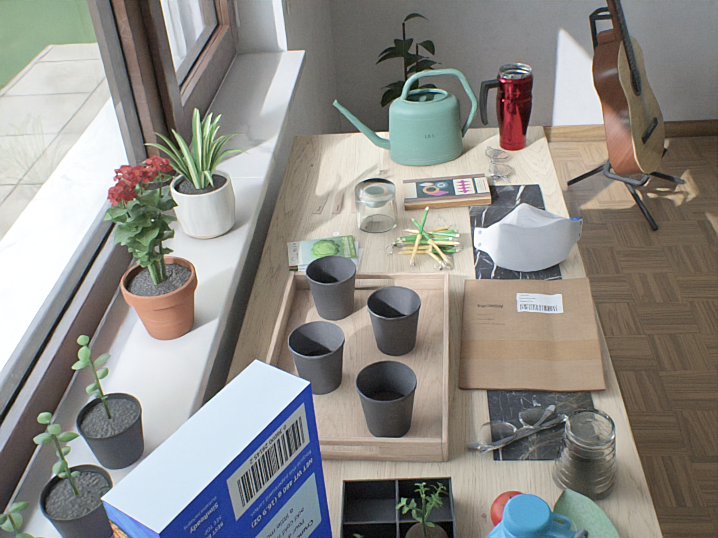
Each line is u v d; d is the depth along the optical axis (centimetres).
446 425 113.1
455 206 168.3
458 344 133.1
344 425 119.2
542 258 146.7
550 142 356.3
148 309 119.0
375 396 118.5
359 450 115.0
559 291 141.3
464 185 172.0
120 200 109.2
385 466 113.0
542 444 114.0
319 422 120.0
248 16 221.7
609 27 327.8
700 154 338.1
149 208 117.6
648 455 209.3
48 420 86.5
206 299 132.8
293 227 166.6
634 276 272.3
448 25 330.9
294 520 87.2
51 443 108.5
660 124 306.1
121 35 146.8
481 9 326.6
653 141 298.7
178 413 111.5
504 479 109.8
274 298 147.0
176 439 77.0
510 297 141.1
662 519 193.1
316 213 170.3
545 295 140.9
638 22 326.1
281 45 225.8
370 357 131.1
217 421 78.6
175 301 119.3
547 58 336.4
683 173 326.2
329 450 115.4
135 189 113.3
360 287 146.0
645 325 251.4
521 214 146.1
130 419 102.3
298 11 247.7
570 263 149.6
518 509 77.6
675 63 334.6
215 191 142.7
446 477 105.6
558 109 348.6
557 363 126.7
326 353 127.0
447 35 333.2
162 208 114.7
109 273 133.5
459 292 144.7
